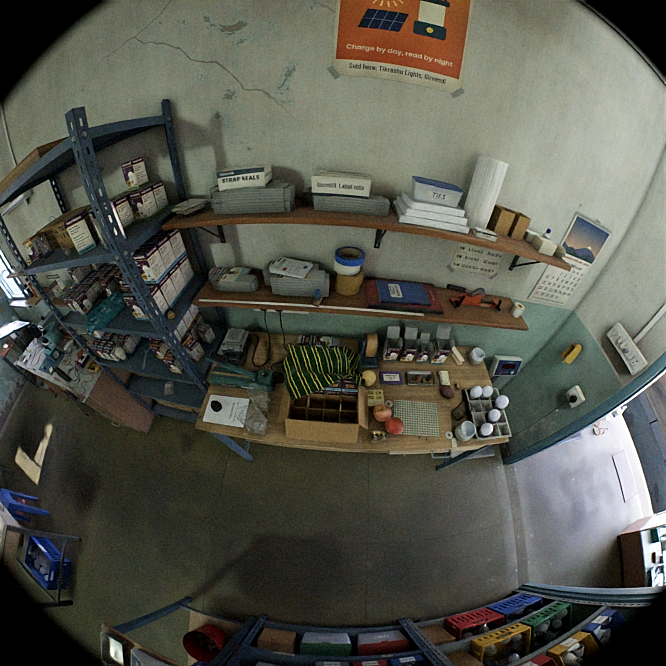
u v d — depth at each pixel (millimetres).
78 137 211
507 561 964
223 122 531
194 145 576
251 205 618
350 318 1205
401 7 246
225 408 959
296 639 608
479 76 380
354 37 340
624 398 636
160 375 995
